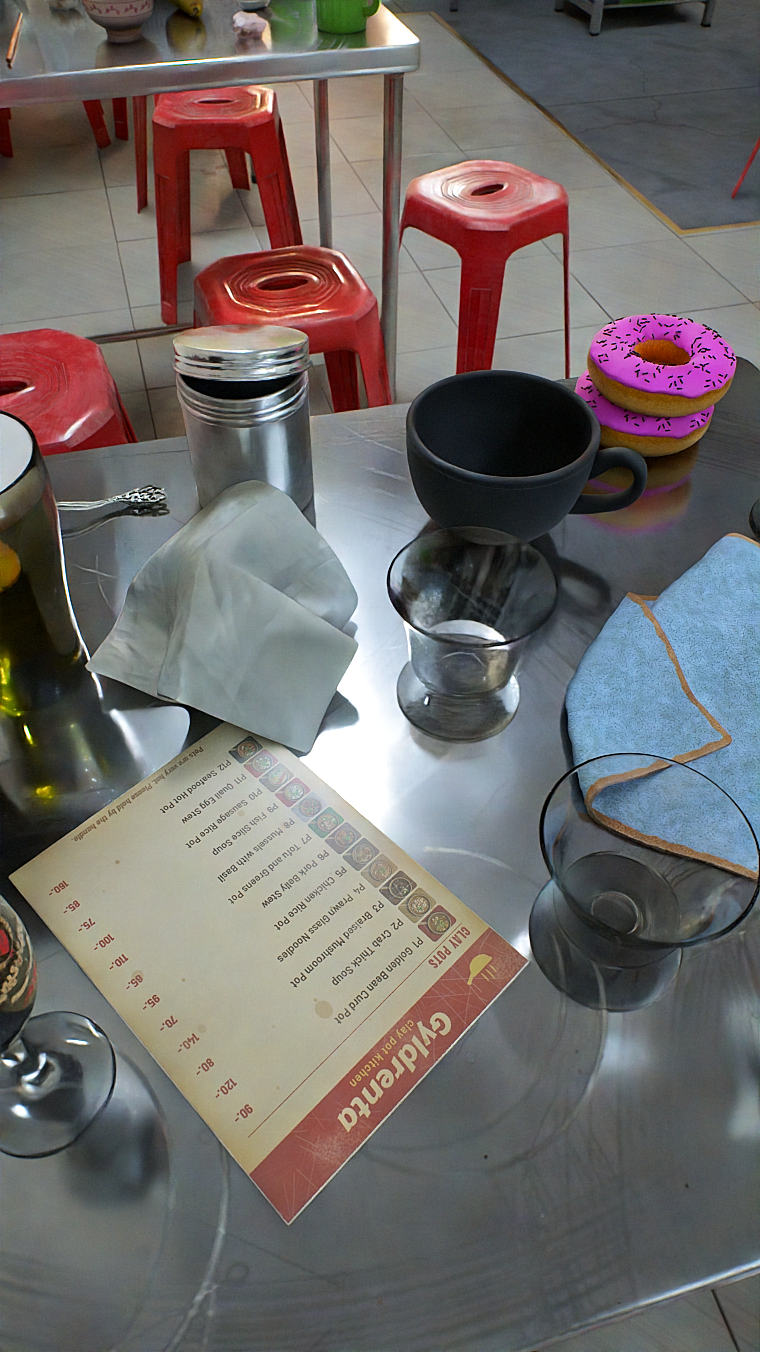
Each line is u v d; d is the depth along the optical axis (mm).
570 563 588
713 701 510
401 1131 366
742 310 2318
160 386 2075
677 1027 394
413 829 458
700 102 3333
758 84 3468
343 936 417
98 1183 353
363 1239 341
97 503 615
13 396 1064
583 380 675
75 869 439
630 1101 374
